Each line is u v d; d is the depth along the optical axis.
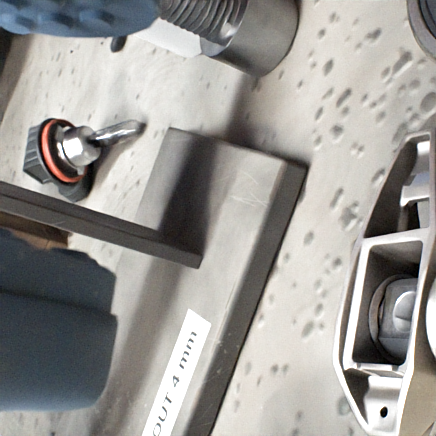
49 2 0.069
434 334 0.168
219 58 0.298
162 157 0.334
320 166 0.262
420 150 0.201
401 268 0.194
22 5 0.072
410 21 0.212
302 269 0.255
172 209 0.314
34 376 0.057
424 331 0.169
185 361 0.275
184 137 0.323
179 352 0.279
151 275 0.313
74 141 0.385
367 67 0.256
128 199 0.375
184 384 0.271
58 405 0.061
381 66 0.251
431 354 0.170
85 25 0.073
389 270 0.192
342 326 0.188
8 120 0.578
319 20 0.286
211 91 0.338
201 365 0.267
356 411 0.181
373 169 0.240
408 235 0.181
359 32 0.265
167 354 0.286
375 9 0.261
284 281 0.260
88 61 0.474
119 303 0.329
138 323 0.311
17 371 0.055
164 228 0.315
